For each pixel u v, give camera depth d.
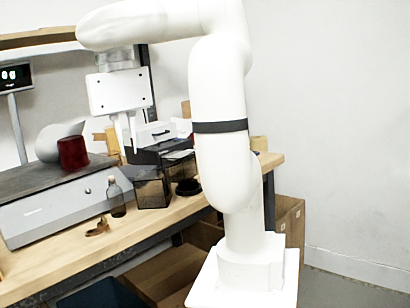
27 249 0.606
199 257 1.267
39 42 0.964
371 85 1.292
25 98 1.059
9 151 1.036
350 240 1.569
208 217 1.599
